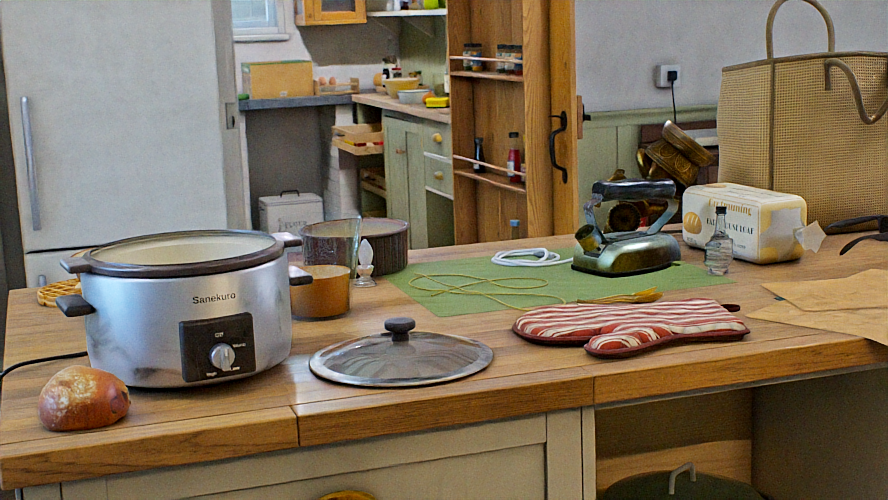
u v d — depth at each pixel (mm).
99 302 1523
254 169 7510
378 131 7162
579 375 1549
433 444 1530
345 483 1510
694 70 4934
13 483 1346
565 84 3836
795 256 2158
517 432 1564
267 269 1553
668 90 4912
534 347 1684
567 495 1602
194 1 3635
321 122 7527
